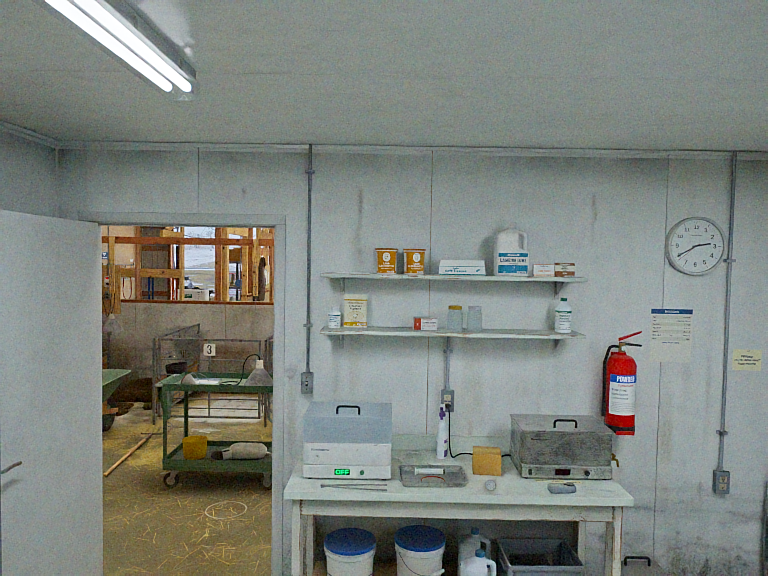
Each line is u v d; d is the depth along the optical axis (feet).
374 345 10.149
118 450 18.296
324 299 10.124
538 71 5.971
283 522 10.308
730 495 10.193
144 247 52.094
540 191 9.998
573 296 10.071
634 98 6.876
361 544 9.201
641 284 10.048
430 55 5.563
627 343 9.738
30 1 4.532
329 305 10.127
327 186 10.036
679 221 9.966
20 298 7.898
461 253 10.061
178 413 22.750
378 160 10.006
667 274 10.035
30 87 6.866
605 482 8.813
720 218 9.982
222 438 19.699
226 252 25.948
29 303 8.109
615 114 7.623
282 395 10.161
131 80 6.523
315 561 10.331
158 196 10.078
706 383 10.111
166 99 7.284
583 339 10.102
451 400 10.021
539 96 6.863
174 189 10.069
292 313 10.141
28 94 7.168
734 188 9.865
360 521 10.291
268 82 6.506
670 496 10.206
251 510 14.113
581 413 10.160
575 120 7.979
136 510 13.999
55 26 5.019
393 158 10.002
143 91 6.949
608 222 10.008
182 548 12.213
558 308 9.680
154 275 26.369
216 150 10.031
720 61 5.585
